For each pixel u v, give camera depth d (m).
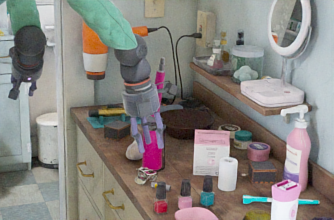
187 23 2.261
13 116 3.567
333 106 1.556
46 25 3.656
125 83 1.494
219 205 1.536
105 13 1.369
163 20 2.226
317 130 1.630
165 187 1.472
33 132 3.870
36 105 3.821
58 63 2.196
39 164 3.790
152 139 1.665
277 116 1.811
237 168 1.743
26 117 3.588
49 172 3.704
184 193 1.487
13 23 1.614
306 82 1.656
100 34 1.399
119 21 1.395
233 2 1.997
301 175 1.603
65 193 2.310
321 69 1.588
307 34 1.554
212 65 1.914
